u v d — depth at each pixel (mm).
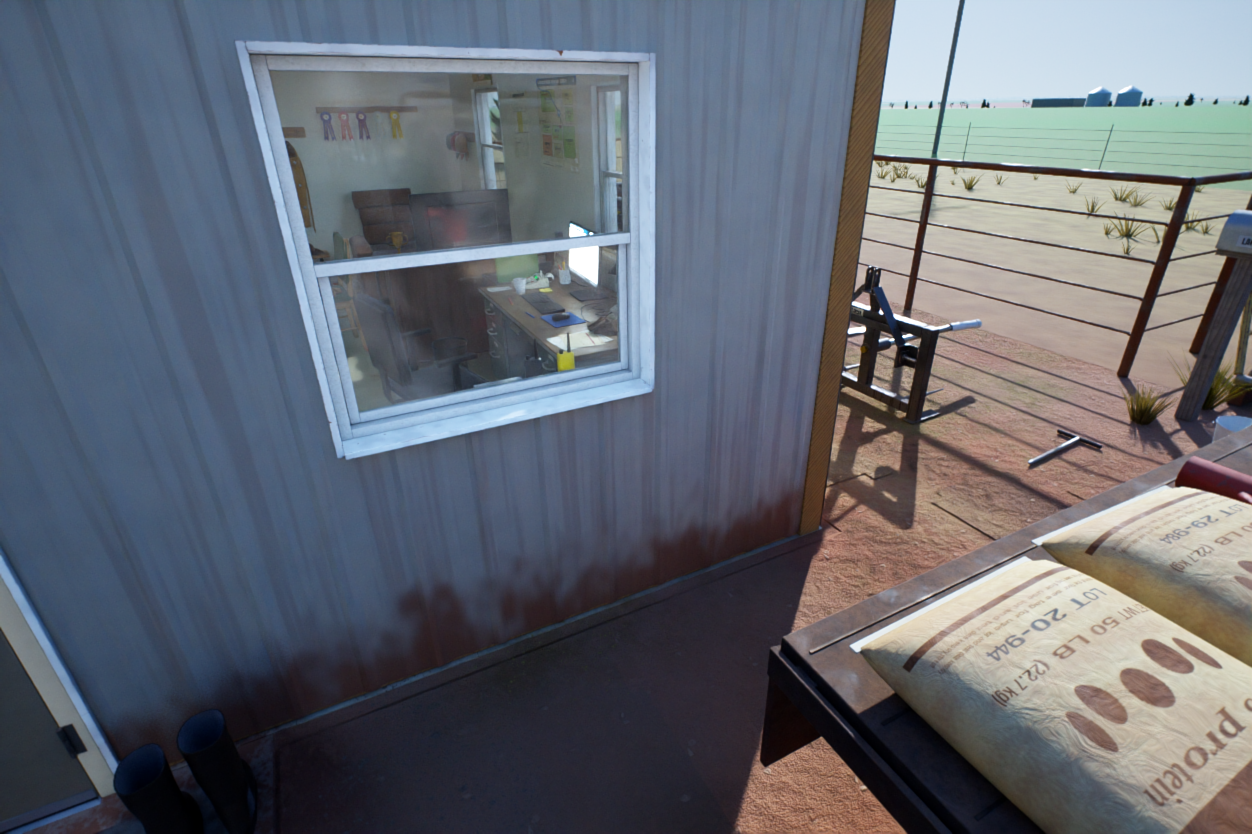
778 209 2198
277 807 1845
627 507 2418
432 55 1539
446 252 1795
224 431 1659
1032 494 3268
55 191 1329
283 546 1850
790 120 2087
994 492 3287
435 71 1610
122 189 1370
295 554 1875
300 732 2066
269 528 1811
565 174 4536
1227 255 3648
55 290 1391
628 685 2222
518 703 2150
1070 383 4575
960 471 3495
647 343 2169
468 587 2215
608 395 2141
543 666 2301
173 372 1546
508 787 1883
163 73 1338
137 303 1468
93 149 1327
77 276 1399
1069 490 3303
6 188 1294
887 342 4253
